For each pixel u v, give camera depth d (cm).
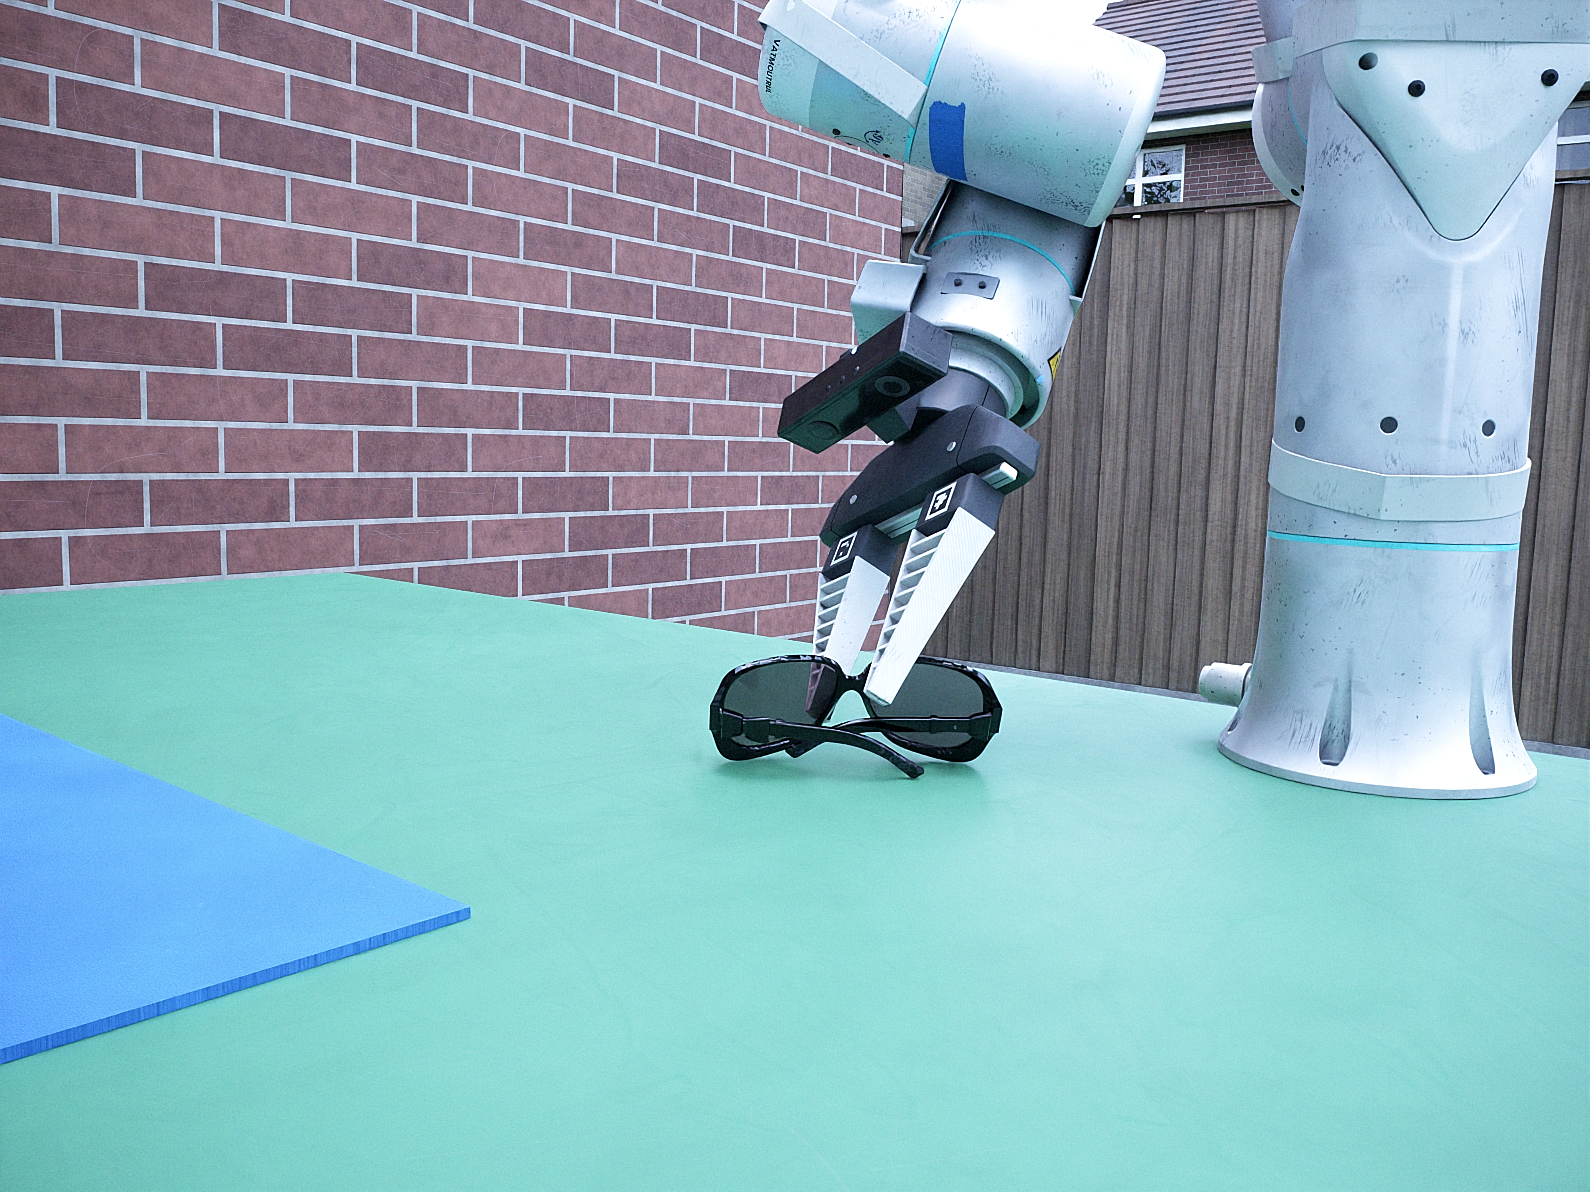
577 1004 37.1
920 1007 37.5
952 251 74.0
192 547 186.2
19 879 44.4
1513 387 62.2
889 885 48.0
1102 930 44.0
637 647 101.2
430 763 63.8
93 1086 31.4
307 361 197.8
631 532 256.5
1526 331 62.3
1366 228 62.1
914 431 72.6
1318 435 64.8
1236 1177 28.9
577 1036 35.1
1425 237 60.8
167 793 55.6
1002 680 91.2
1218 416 434.1
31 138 163.7
